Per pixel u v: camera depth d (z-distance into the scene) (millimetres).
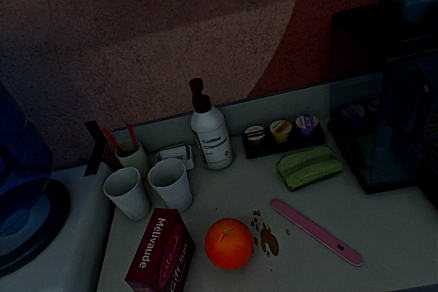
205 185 638
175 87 666
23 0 535
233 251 443
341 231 493
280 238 509
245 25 590
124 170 604
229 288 465
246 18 581
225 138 625
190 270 502
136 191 562
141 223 600
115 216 629
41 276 488
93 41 590
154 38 594
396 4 466
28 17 554
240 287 462
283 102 689
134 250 556
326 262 461
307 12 581
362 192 539
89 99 671
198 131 600
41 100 664
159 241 430
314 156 584
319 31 606
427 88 363
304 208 542
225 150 637
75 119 702
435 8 434
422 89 367
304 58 641
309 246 487
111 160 789
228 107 688
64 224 564
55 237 544
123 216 624
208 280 482
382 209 506
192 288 478
